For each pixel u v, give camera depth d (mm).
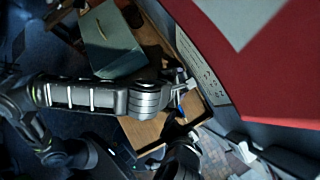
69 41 1318
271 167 148
